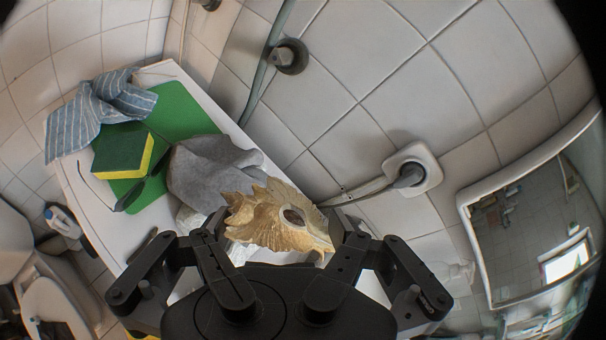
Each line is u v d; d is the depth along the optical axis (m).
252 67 0.366
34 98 0.173
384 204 0.374
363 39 0.228
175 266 0.095
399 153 0.288
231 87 0.430
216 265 0.070
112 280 0.694
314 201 0.491
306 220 0.144
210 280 0.062
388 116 0.278
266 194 0.143
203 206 0.262
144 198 0.267
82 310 0.361
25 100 0.143
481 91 0.162
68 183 0.197
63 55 0.190
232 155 0.335
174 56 0.477
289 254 0.363
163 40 0.454
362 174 0.368
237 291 0.055
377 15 0.192
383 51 0.223
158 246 0.084
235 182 0.297
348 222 0.120
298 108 0.367
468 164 0.228
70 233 0.509
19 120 0.149
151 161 0.294
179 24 0.390
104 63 0.337
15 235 0.172
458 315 0.387
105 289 0.648
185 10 0.322
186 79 0.406
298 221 0.141
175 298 0.235
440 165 0.262
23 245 0.210
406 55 0.206
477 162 0.215
